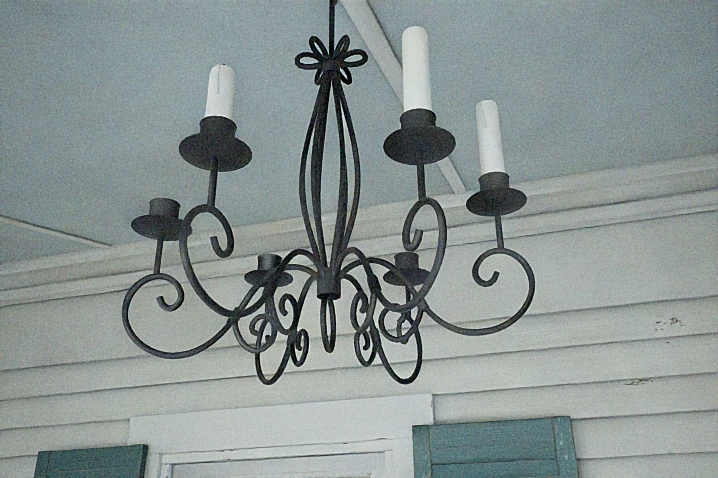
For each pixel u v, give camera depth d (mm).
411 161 599
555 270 2098
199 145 567
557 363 1992
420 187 562
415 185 1938
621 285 2020
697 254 1995
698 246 2004
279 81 1216
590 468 1852
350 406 2093
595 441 1872
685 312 1950
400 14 1028
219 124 580
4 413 2480
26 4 921
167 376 2343
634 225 2086
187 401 2284
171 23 999
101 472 2199
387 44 1102
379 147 1599
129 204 1880
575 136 1640
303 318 2278
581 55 1213
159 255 695
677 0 1054
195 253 2379
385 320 2190
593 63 1249
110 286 2547
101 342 2473
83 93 1195
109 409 2357
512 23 1082
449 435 1932
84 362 2476
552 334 2028
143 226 699
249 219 2151
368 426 2050
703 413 1831
